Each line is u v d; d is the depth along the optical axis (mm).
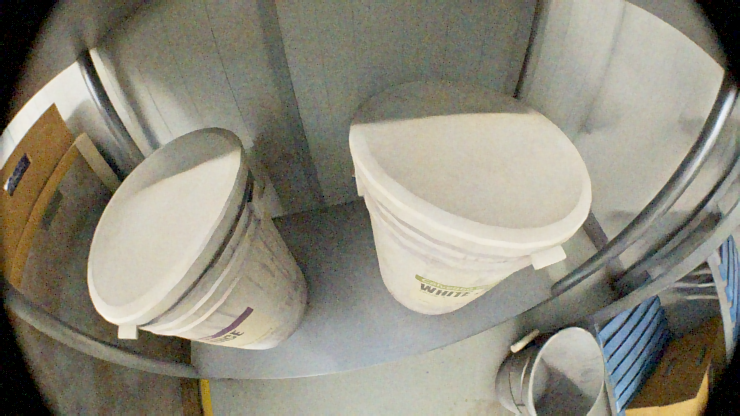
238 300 242
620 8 239
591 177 698
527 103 564
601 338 348
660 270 365
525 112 293
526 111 295
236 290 234
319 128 514
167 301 138
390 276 397
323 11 309
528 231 163
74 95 153
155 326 157
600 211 674
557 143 246
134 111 298
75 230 195
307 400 482
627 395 213
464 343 572
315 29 333
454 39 395
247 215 245
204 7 222
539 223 171
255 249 264
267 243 302
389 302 491
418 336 441
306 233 607
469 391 483
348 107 489
